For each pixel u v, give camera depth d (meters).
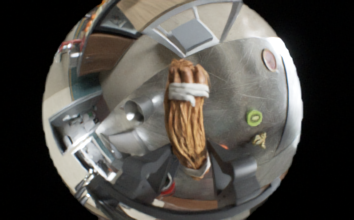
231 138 0.175
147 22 0.131
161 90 0.193
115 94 1.628
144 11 0.106
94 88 1.587
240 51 0.093
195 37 0.546
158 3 0.081
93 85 1.557
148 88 0.203
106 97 1.856
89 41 0.300
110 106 1.923
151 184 0.061
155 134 0.264
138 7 0.093
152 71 1.108
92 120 2.817
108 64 1.031
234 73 0.120
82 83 1.206
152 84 0.195
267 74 0.078
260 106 0.115
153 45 0.924
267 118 0.111
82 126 2.209
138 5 0.086
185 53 0.738
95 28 0.209
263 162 0.145
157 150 0.081
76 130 1.835
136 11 0.106
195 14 0.385
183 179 0.353
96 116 2.981
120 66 1.267
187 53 0.731
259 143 0.119
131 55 1.097
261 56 0.069
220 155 0.056
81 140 0.973
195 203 0.135
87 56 0.474
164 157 0.075
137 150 0.328
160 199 0.188
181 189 0.291
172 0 0.068
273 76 0.068
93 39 0.325
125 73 1.290
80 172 0.556
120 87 1.475
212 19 0.476
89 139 1.192
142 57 1.058
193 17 0.547
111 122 0.373
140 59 1.083
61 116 0.597
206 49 0.121
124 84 1.402
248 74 0.106
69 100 0.819
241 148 0.172
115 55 0.934
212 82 0.146
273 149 0.110
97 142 1.368
